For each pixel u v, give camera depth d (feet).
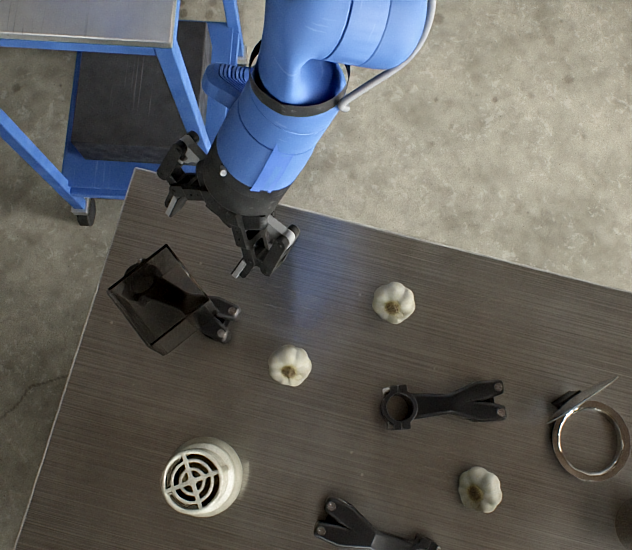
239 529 2.766
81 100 4.987
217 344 2.903
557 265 5.895
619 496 2.812
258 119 1.808
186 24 5.111
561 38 6.291
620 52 6.274
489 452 2.837
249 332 2.914
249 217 2.208
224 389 2.868
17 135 4.304
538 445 2.845
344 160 6.042
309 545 2.759
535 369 2.903
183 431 2.834
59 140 6.038
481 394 2.743
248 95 1.813
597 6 6.357
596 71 6.235
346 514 2.651
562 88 6.200
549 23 6.317
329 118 1.805
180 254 2.972
